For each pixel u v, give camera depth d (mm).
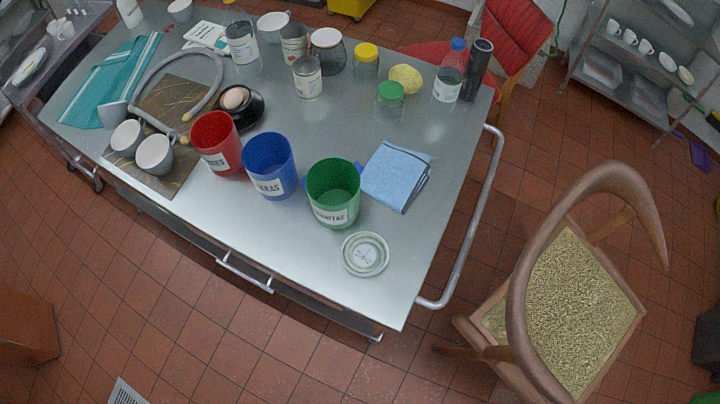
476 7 2070
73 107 954
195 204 799
